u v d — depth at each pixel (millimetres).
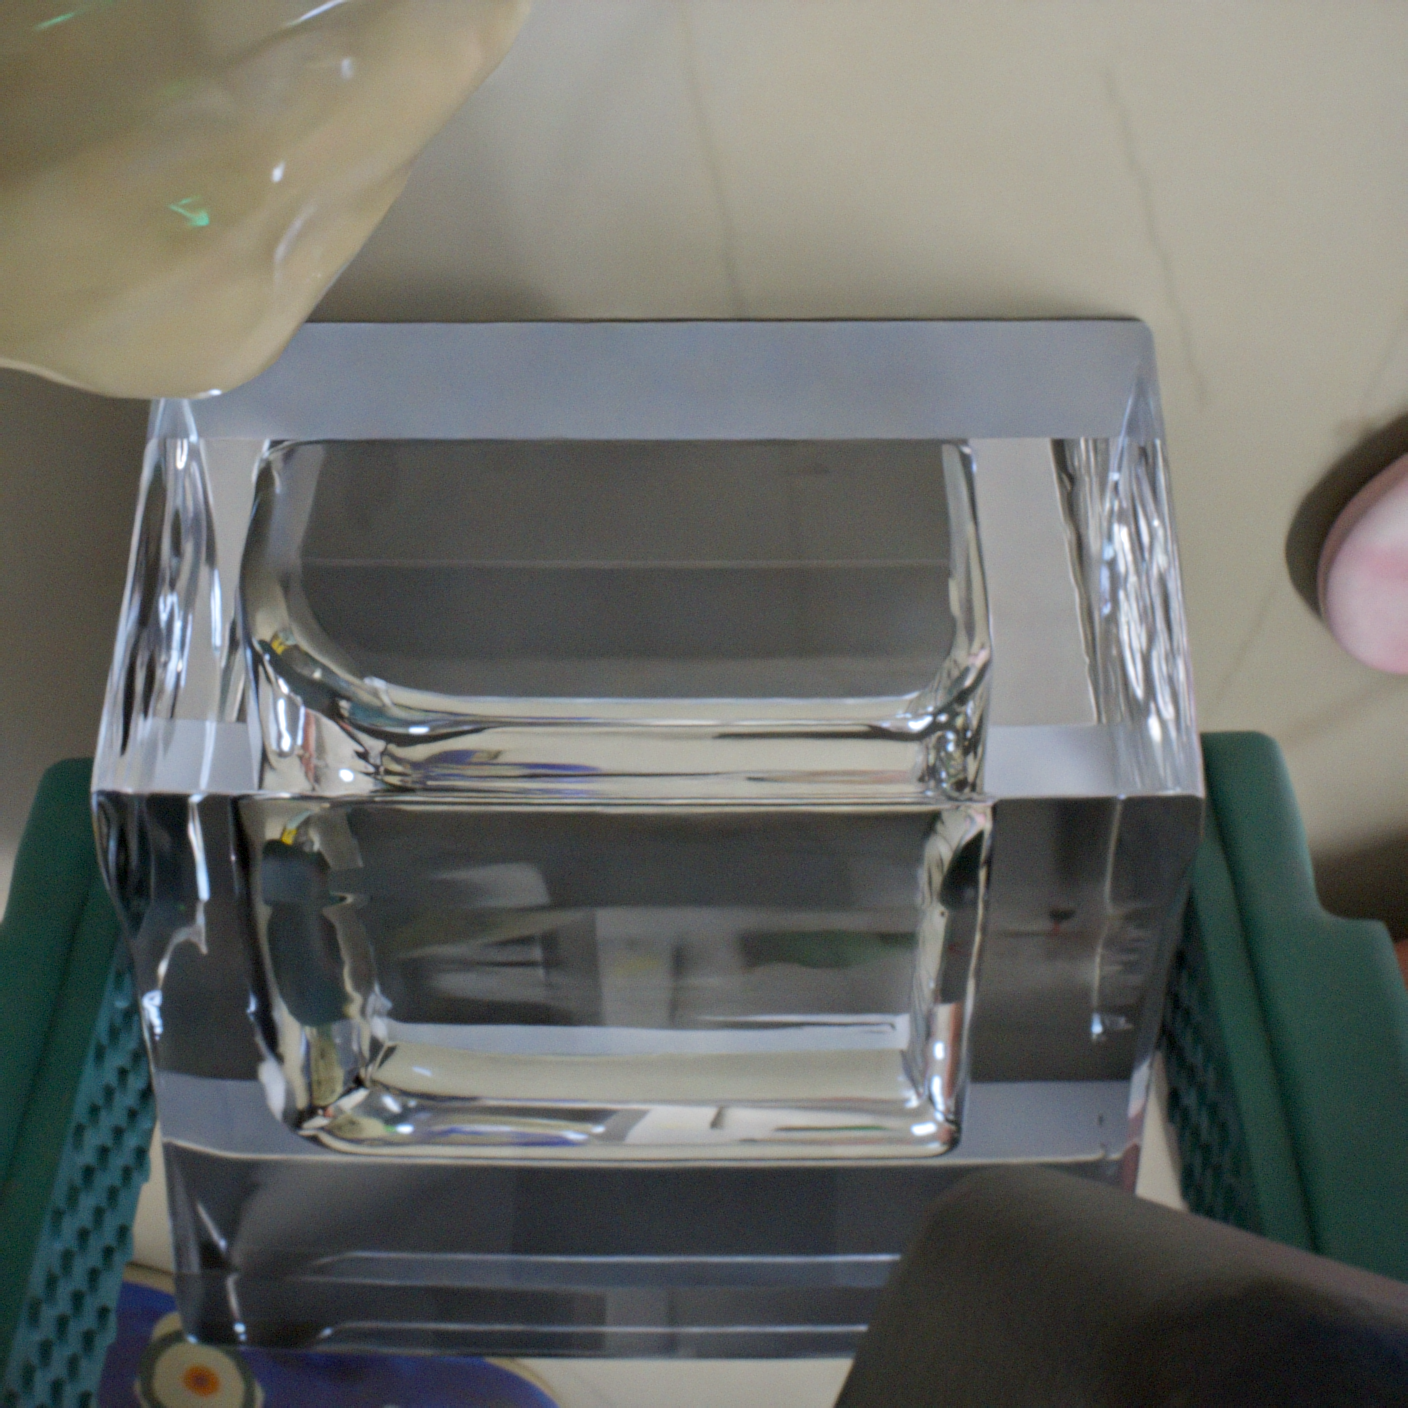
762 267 212
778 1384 274
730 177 209
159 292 99
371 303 216
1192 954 187
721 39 204
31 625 233
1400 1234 154
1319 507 219
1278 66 202
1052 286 212
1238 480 219
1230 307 211
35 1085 178
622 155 209
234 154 94
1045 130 205
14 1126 173
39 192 91
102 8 86
